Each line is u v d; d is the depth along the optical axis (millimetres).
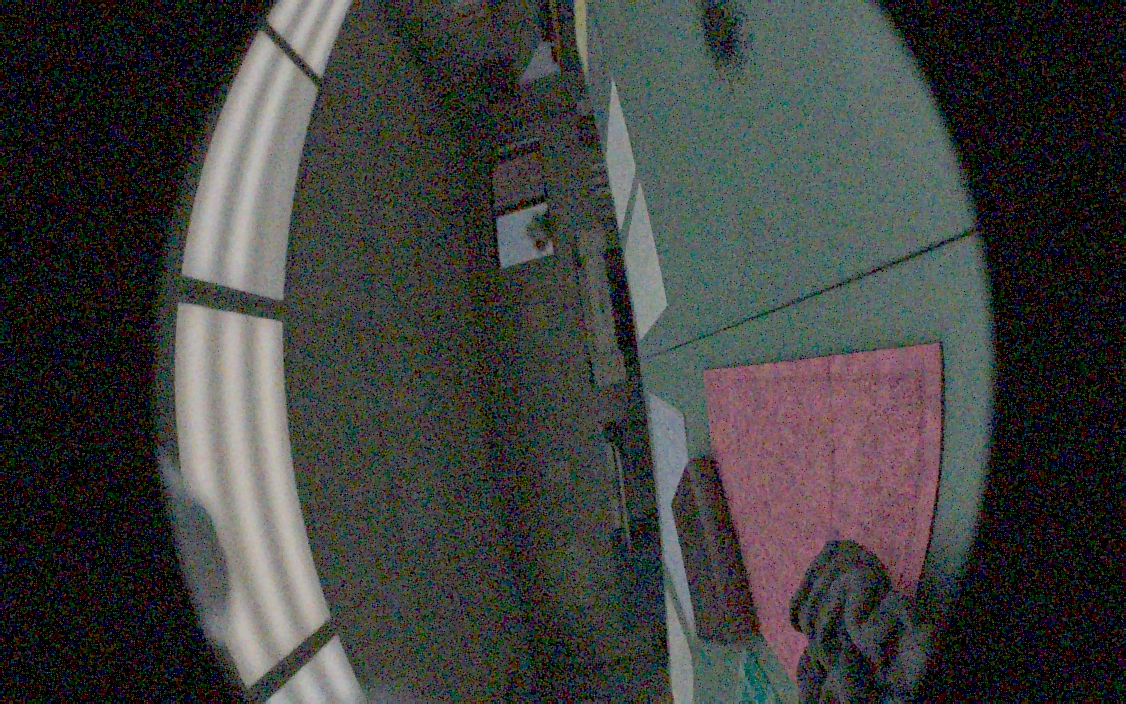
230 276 493
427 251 2206
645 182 437
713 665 338
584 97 2953
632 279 697
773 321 179
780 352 176
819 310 128
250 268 593
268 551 550
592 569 3052
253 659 312
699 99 205
